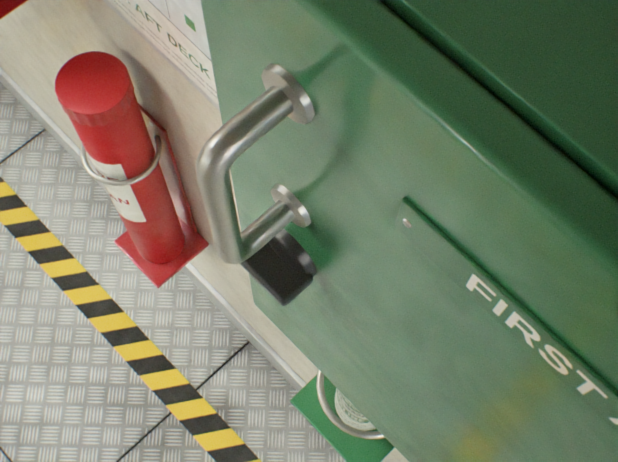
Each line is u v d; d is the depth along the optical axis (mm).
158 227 1328
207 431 1795
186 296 1909
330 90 269
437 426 470
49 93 1715
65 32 1211
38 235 1957
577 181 221
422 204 275
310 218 383
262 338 1774
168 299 1906
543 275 244
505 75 231
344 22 239
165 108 1069
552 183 221
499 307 280
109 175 1137
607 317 232
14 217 1973
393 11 245
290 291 431
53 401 1813
